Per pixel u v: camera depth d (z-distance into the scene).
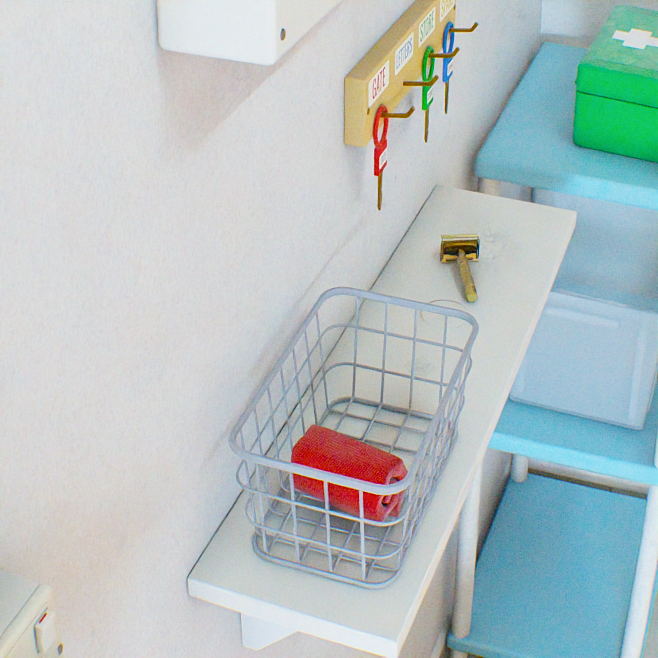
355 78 1.136
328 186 1.143
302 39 1.028
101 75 0.725
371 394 1.156
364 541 0.986
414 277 1.334
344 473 0.973
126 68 0.753
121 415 0.810
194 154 0.864
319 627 0.914
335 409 1.136
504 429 1.794
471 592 1.937
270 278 1.037
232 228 0.946
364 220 1.263
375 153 1.185
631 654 1.857
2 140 0.635
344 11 1.117
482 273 1.342
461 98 1.584
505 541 2.166
